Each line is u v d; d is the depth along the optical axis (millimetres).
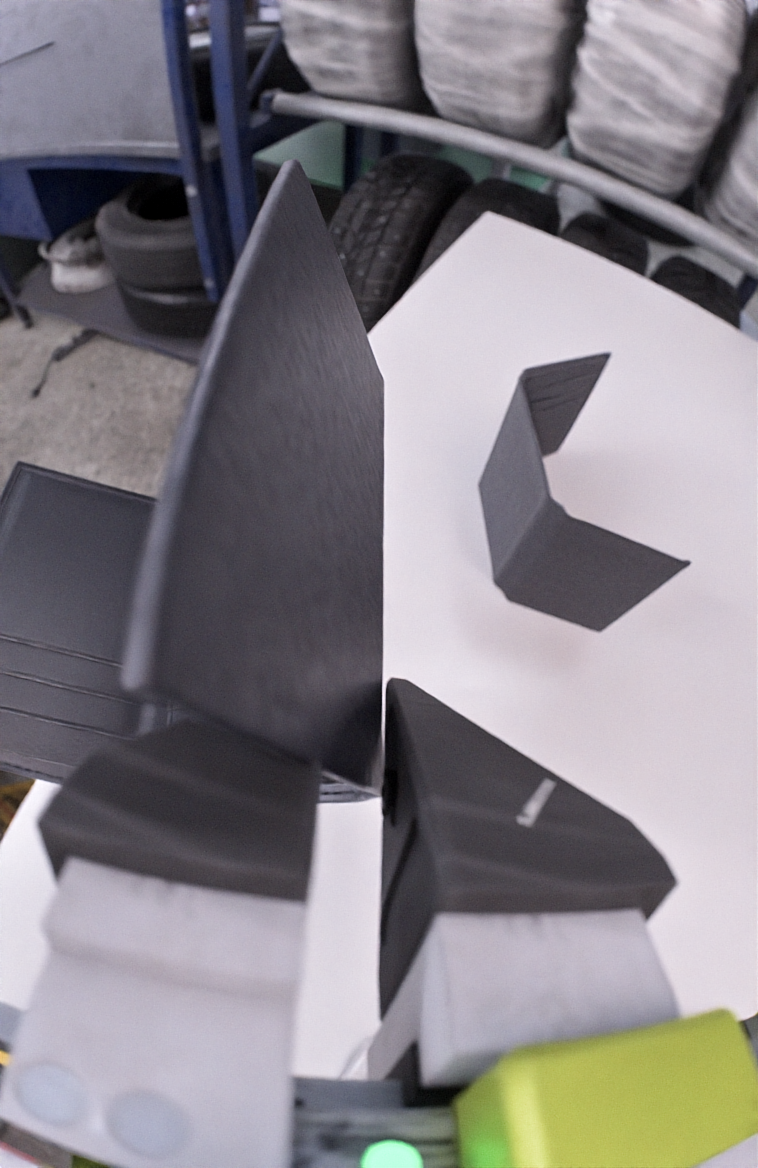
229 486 50
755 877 265
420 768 65
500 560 321
